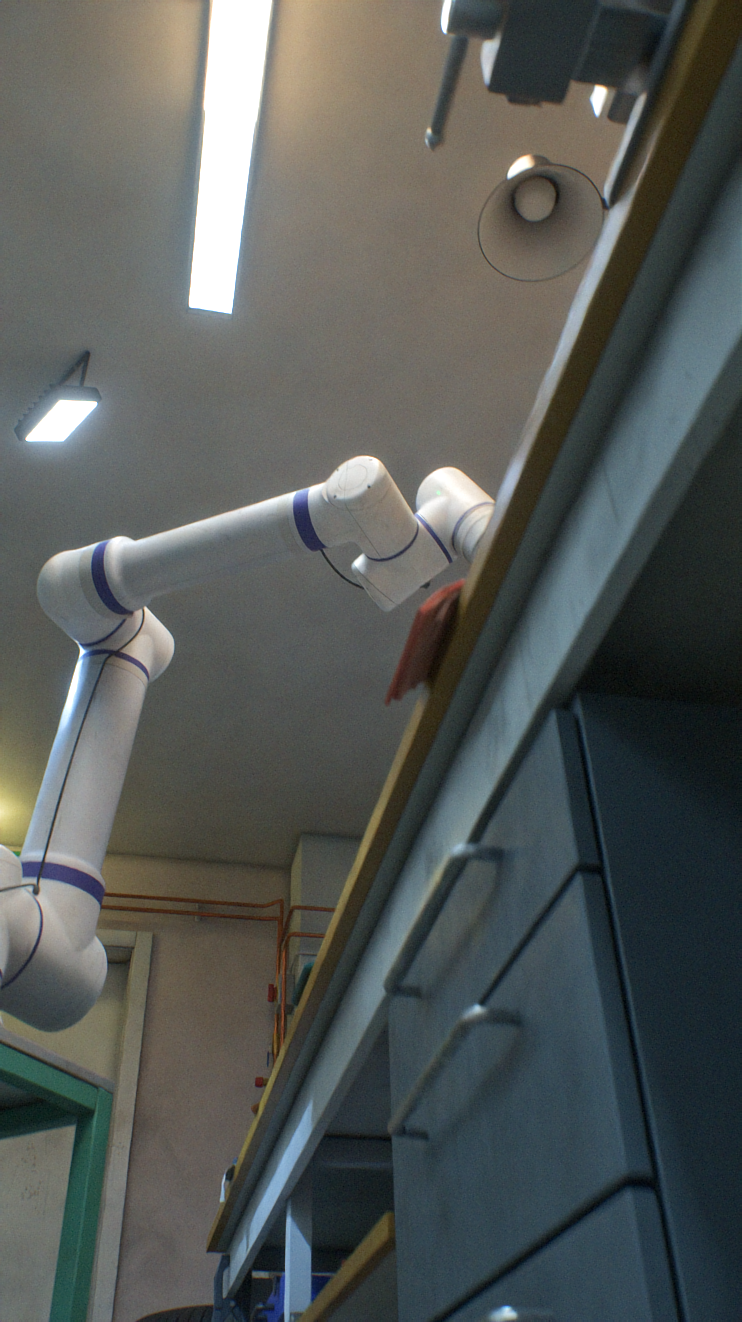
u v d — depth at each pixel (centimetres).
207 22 204.2
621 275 69.8
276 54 208.4
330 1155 202.4
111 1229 357.7
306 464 284.2
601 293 70.8
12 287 245.1
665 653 98.6
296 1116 185.1
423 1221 103.5
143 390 266.3
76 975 170.5
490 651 98.2
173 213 232.1
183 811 413.1
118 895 421.5
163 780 396.9
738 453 81.1
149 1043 395.7
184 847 433.5
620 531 74.1
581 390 76.5
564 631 82.6
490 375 263.7
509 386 266.1
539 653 87.7
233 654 342.8
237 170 216.4
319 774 394.7
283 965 397.6
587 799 78.9
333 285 245.0
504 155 223.3
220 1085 391.4
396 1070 119.8
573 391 76.6
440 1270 96.8
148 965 411.2
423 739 108.4
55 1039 401.4
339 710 365.5
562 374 75.5
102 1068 398.3
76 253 238.9
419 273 243.0
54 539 304.3
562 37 64.8
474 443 279.4
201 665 346.8
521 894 85.9
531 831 85.1
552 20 64.1
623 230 67.5
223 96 205.8
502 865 91.2
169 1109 383.6
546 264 141.9
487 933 93.3
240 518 180.9
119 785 190.3
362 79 211.9
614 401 77.4
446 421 274.0
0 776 394.0
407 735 110.8
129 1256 355.3
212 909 430.3
